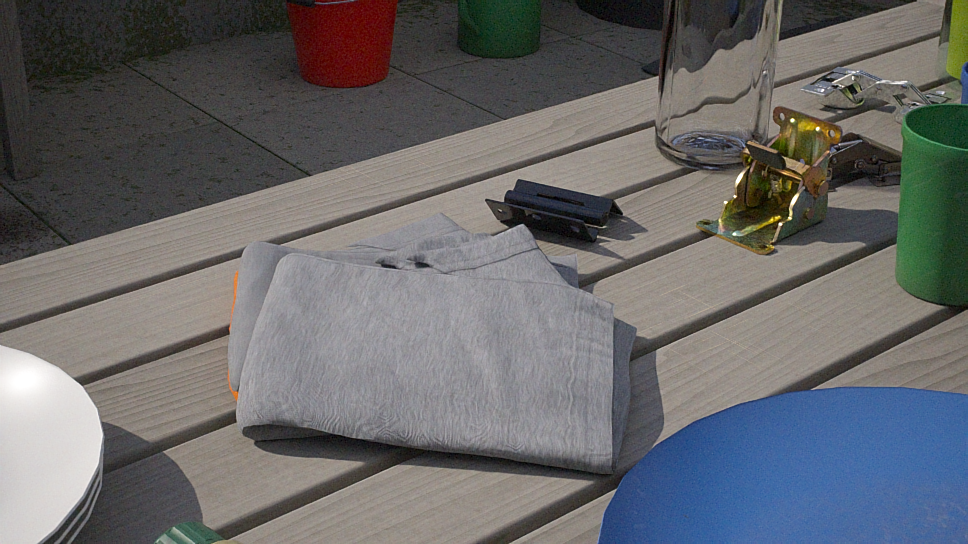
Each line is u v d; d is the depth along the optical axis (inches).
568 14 148.55
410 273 29.11
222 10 138.82
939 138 31.54
